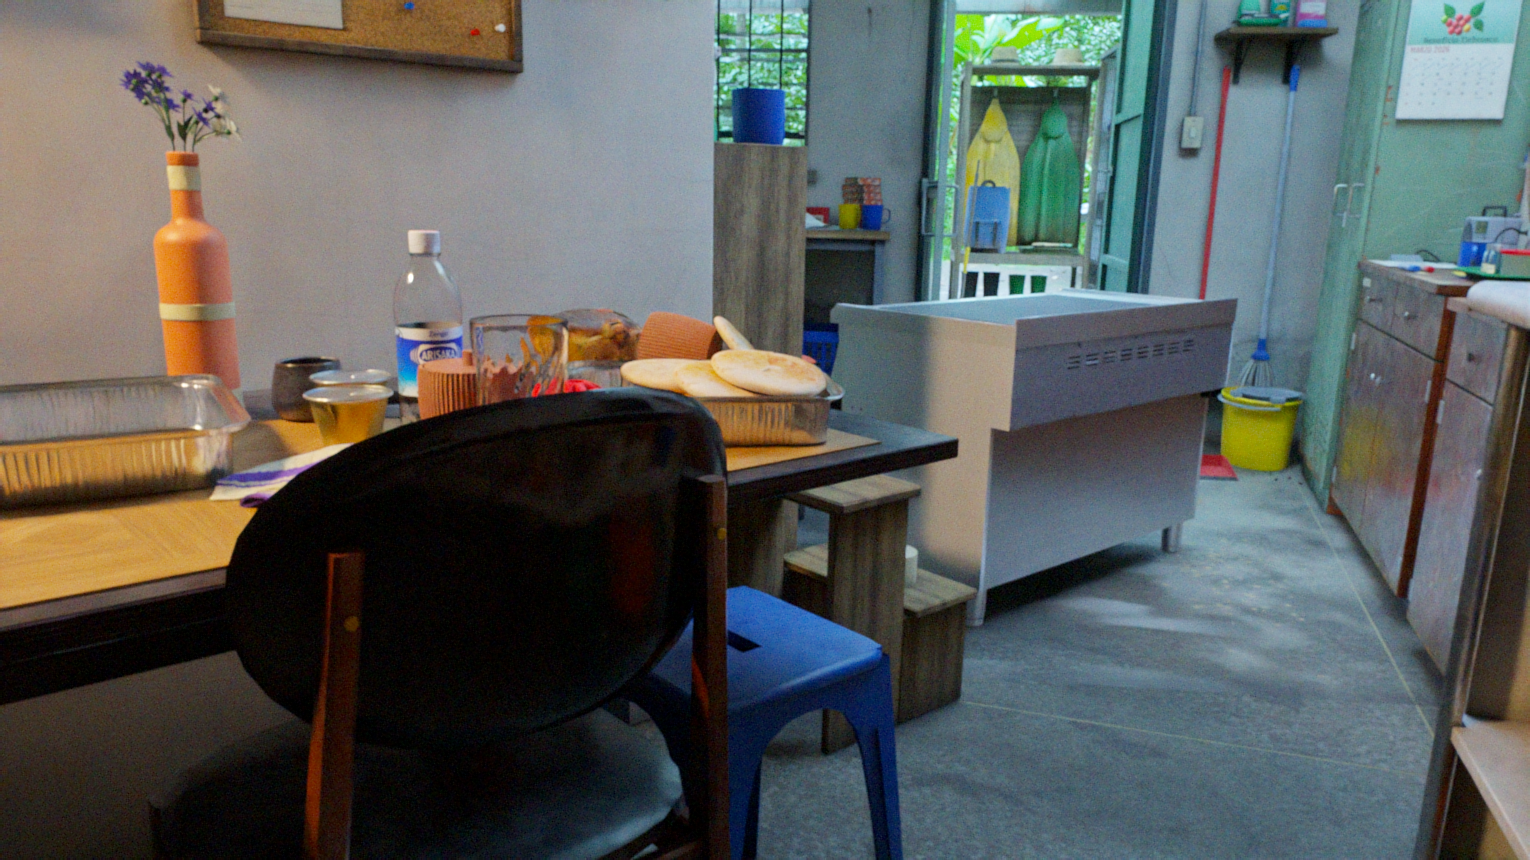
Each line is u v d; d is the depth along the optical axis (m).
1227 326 3.002
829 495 1.923
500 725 0.809
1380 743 2.091
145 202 1.401
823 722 1.996
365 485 0.702
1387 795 1.908
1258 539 3.337
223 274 1.254
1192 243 4.485
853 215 4.112
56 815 1.469
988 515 2.528
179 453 0.968
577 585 0.814
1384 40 3.317
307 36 1.479
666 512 0.869
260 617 0.709
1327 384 3.702
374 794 1.000
